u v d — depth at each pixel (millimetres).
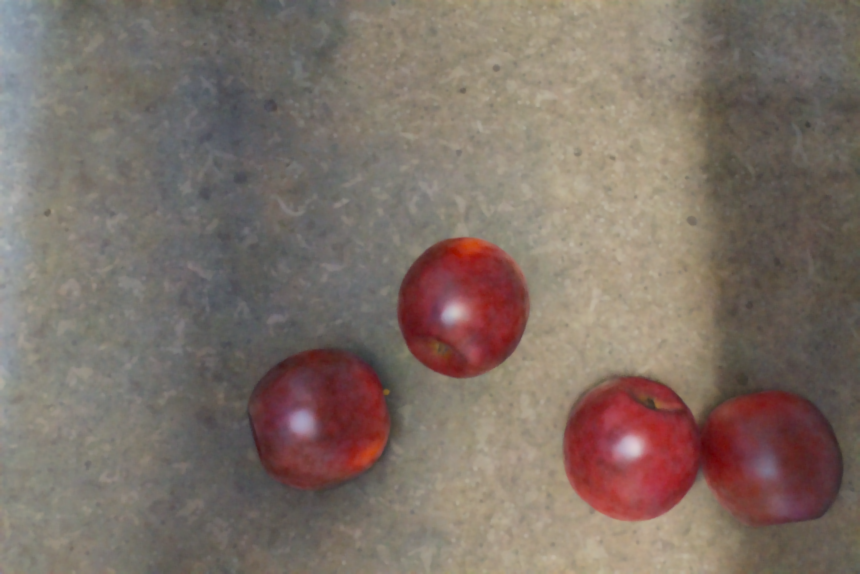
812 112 556
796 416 442
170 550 463
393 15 540
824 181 547
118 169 502
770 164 545
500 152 529
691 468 433
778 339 522
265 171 511
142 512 466
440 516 481
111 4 523
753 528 497
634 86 547
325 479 424
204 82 518
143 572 460
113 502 465
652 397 452
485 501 485
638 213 530
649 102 546
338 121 522
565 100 540
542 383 502
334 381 421
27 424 469
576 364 506
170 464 472
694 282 524
